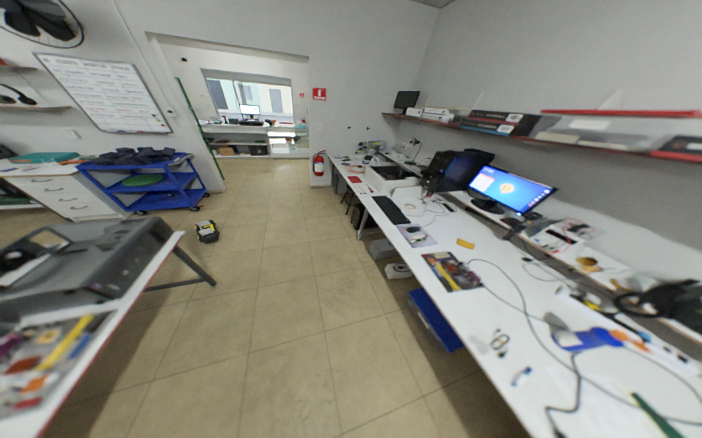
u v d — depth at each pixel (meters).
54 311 0.592
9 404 0.415
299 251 1.726
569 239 0.830
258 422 0.811
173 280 1.369
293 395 0.893
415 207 1.410
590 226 0.921
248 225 2.002
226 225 1.973
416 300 1.228
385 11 1.648
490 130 1.032
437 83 1.851
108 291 0.598
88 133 1.736
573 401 0.514
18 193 1.835
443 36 1.728
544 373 0.567
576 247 0.962
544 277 0.909
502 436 0.831
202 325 1.125
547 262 1.006
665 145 0.556
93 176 1.669
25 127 1.596
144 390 0.868
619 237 0.896
